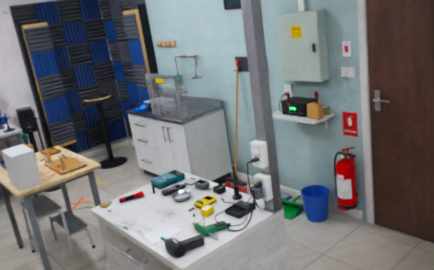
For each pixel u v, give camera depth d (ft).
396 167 10.129
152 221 6.794
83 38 18.541
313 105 10.526
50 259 11.636
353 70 10.199
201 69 14.752
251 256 6.297
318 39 10.323
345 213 11.670
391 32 9.266
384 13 9.261
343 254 10.032
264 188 6.339
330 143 11.400
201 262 5.662
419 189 9.845
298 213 12.053
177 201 7.336
